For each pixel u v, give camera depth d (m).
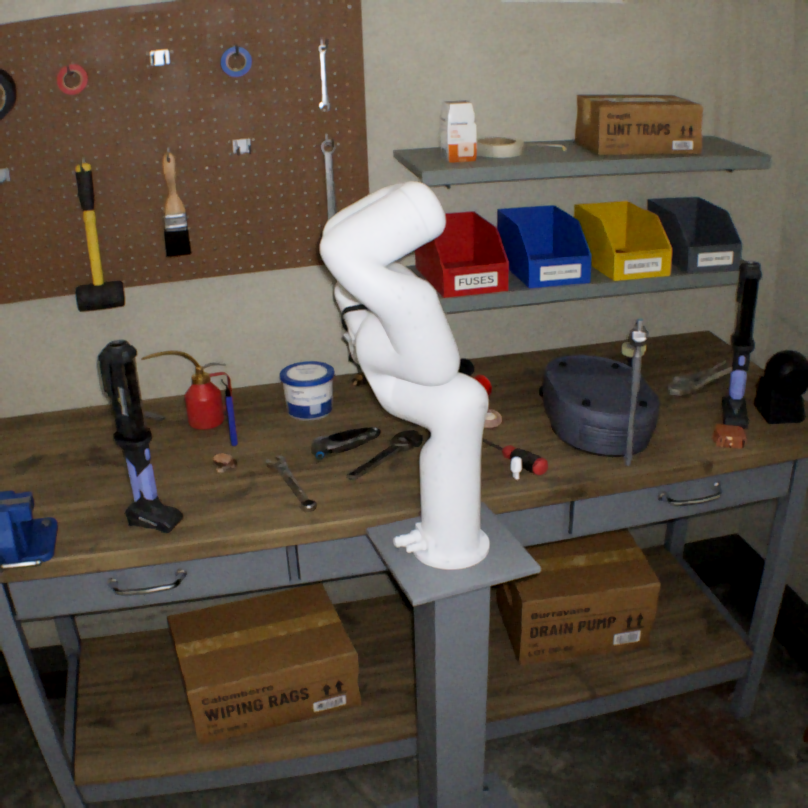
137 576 1.625
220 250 1.959
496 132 2.011
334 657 1.955
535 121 2.020
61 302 1.946
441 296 1.900
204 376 1.912
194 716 1.893
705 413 1.928
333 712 2.025
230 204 1.922
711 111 2.102
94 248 1.858
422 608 1.556
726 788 2.026
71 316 1.965
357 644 2.240
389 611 2.356
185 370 2.081
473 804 1.754
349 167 1.947
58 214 1.842
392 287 1.190
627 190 2.142
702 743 2.173
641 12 1.960
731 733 2.193
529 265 1.909
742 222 2.250
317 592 2.165
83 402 2.055
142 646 2.238
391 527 1.573
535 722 2.046
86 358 2.013
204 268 1.968
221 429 1.935
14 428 1.967
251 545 1.585
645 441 1.767
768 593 2.044
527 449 1.816
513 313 2.211
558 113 2.023
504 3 1.889
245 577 1.678
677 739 2.195
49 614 1.617
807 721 2.197
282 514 1.631
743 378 1.836
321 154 1.922
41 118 1.750
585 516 1.799
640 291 1.979
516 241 1.969
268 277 2.035
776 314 2.366
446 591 1.407
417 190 1.209
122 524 1.610
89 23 1.693
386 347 1.309
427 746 1.696
